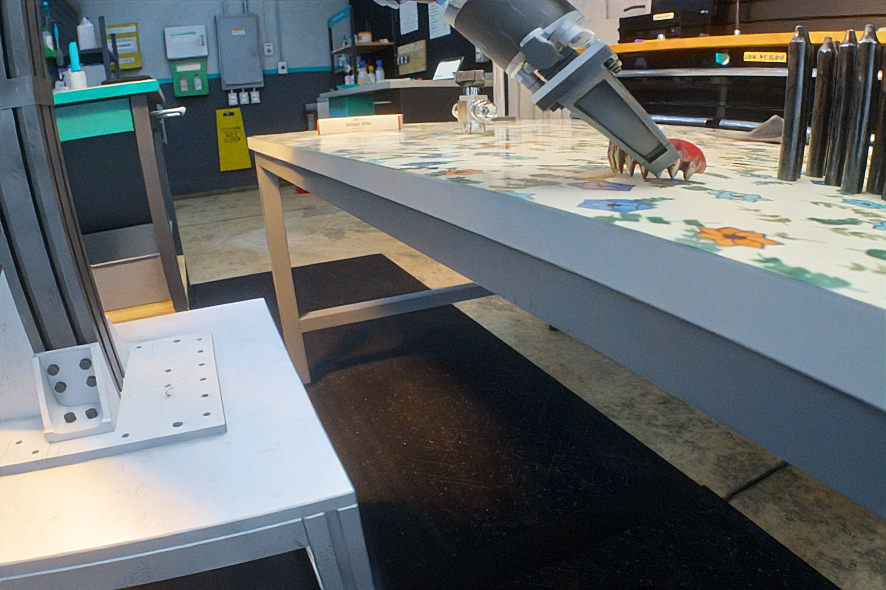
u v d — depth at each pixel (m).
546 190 0.252
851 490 0.123
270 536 0.348
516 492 0.951
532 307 0.263
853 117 0.238
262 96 4.548
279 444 0.411
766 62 1.010
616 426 1.130
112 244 1.745
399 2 3.569
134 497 0.346
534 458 1.045
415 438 1.132
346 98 3.361
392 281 2.126
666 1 1.559
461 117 0.725
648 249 0.170
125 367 0.518
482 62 2.857
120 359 0.504
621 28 1.559
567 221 0.206
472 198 0.271
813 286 0.119
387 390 1.330
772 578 0.688
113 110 1.115
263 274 2.293
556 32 0.245
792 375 0.138
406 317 1.772
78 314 0.415
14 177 0.354
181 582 0.749
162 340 0.587
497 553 0.809
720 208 0.207
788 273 0.127
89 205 1.804
